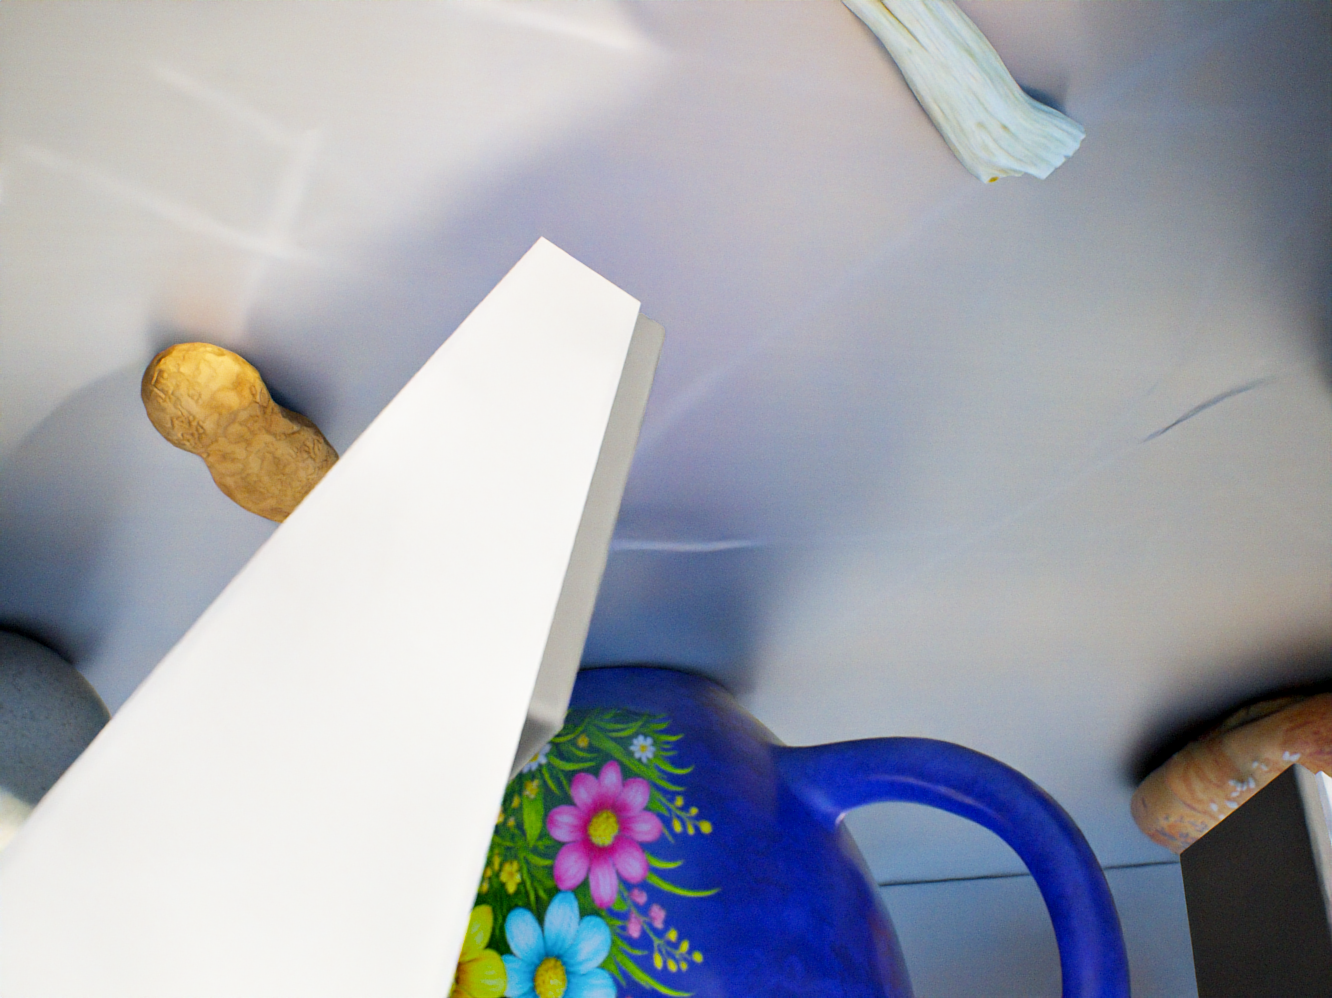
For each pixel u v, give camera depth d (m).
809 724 0.360
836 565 0.302
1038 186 0.223
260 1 0.177
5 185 0.192
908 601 0.319
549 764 0.297
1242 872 0.101
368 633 0.061
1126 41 0.202
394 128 0.196
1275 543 0.324
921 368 0.255
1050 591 0.325
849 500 0.284
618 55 0.192
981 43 0.192
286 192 0.202
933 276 0.236
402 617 0.063
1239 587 0.338
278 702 0.056
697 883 0.281
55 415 0.231
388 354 0.232
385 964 0.051
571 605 0.071
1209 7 0.199
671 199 0.215
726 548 0.291
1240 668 0.374
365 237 0.211
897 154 0.214
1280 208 0.235
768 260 0.228
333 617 0.061
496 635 0.065
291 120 0.192
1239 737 0.383
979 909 0.463
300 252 0.212
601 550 0.075
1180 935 0.477
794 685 0.342
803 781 0.307
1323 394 0.280
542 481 0.074
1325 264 0.248
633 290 0.229
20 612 0.273
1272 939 0.095
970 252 0.233
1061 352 0.257
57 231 0.201
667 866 0.282
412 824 0.056
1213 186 0.228
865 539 0.296
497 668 0.064
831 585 0.308
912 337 0.248
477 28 0.185
